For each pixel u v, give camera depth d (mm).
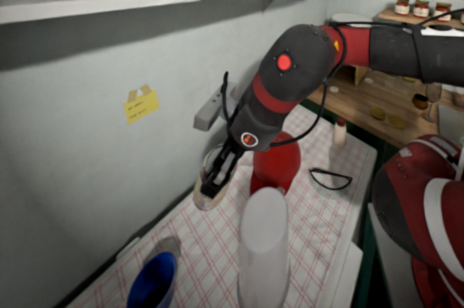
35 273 432
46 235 438
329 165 702
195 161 730
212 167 327
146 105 566
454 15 1035
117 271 444
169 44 596
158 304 359
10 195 389
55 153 432
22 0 250
